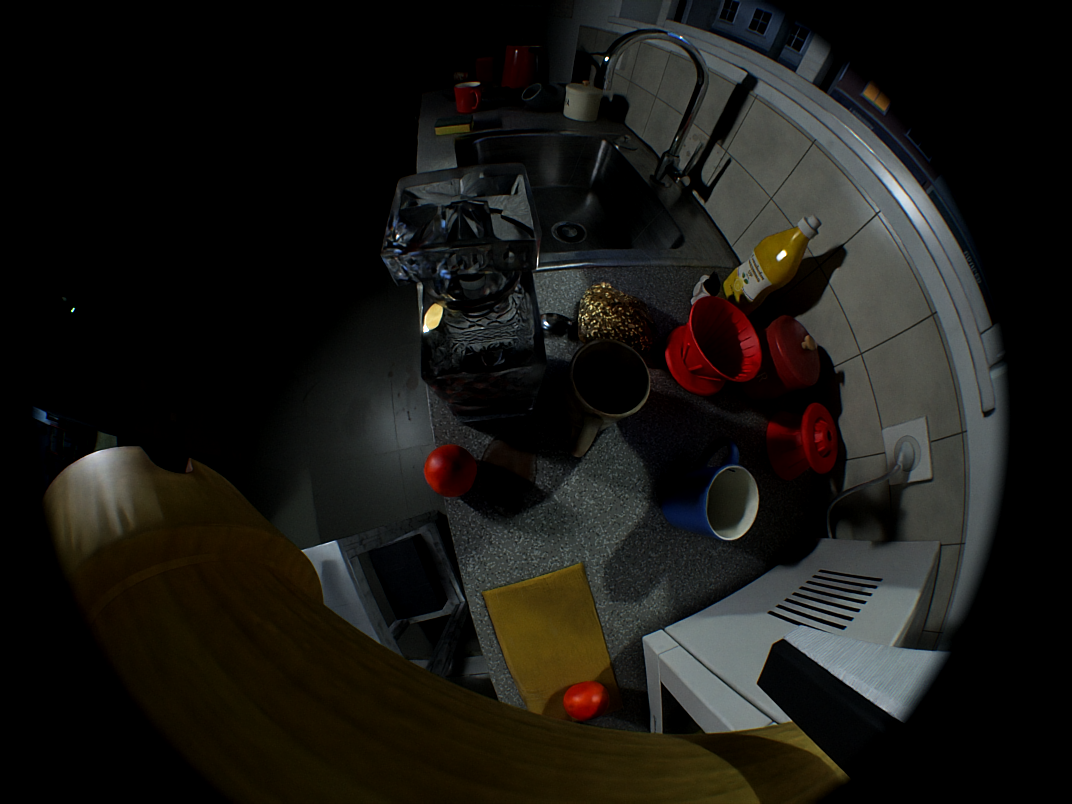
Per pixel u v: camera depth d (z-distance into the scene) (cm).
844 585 16.0
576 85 43.9
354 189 162.8
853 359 24.5
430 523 103.0
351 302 138.1
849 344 24.6
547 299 38.5
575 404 27.1
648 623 29.6
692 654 21.1
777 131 18.7
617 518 32.6
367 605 42.2
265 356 130.3
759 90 15.3
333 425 123.4
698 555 31.6
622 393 32.3
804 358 26.2
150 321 129.5
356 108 123.6
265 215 161.3
